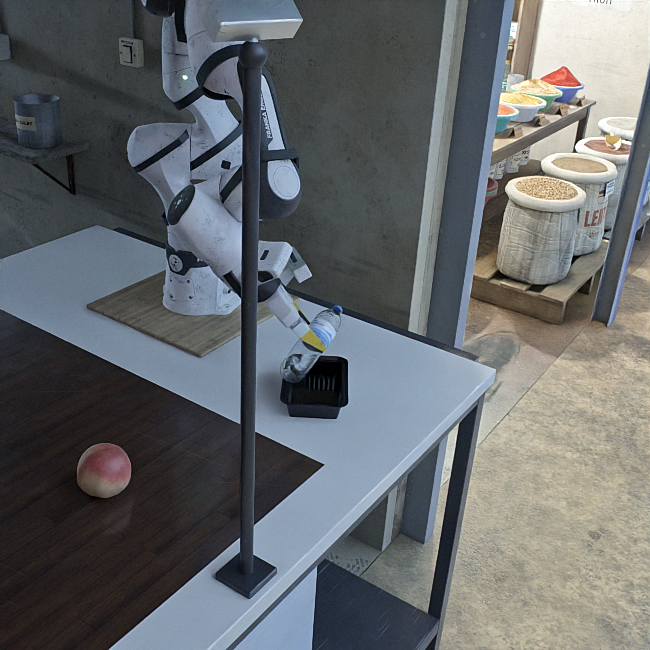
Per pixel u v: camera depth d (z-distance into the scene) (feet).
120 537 3.744
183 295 5.599
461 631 7.078
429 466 7.596
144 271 6.298
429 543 8.031
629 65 16.776
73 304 5.755
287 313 4.343
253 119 2.593
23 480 4.056
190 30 4.287
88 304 5.699
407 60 5.840
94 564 3.586
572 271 13.090
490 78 5.889
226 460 4.289
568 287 12.536
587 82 17.395
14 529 3.748
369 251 6.660
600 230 13.629
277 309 4.370
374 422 4.674
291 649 5.473
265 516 3.929
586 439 9.730
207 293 5.599
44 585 3.462
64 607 3.363
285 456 4.347
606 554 8.011
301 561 3.693
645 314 12.815
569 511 8.558
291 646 5.457
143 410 4.651
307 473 4.230
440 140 6.115
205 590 3.495
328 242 6.871
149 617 3.348
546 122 14.607
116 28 7.369
